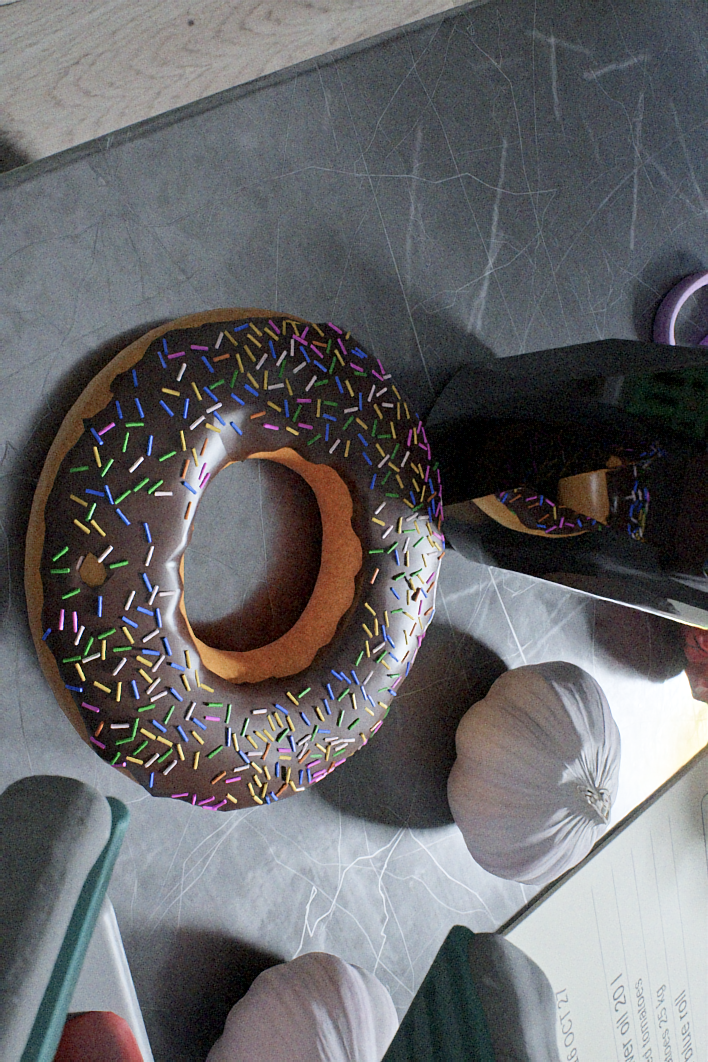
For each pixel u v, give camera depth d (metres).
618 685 0.305
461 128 0.238
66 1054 0.161
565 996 0.305
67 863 0.077
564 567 0.201
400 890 0.258
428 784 0.260
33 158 0.959
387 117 0.225
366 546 0.204
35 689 0.190
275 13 1.100
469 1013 0.086
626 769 0.313
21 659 0.188
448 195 0.238
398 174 0.228
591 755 0.237
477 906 0.278
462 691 0.263
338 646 0.202
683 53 0.287
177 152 0.194
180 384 0.169
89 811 0.084
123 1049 0.163
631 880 0.319
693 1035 0.358
